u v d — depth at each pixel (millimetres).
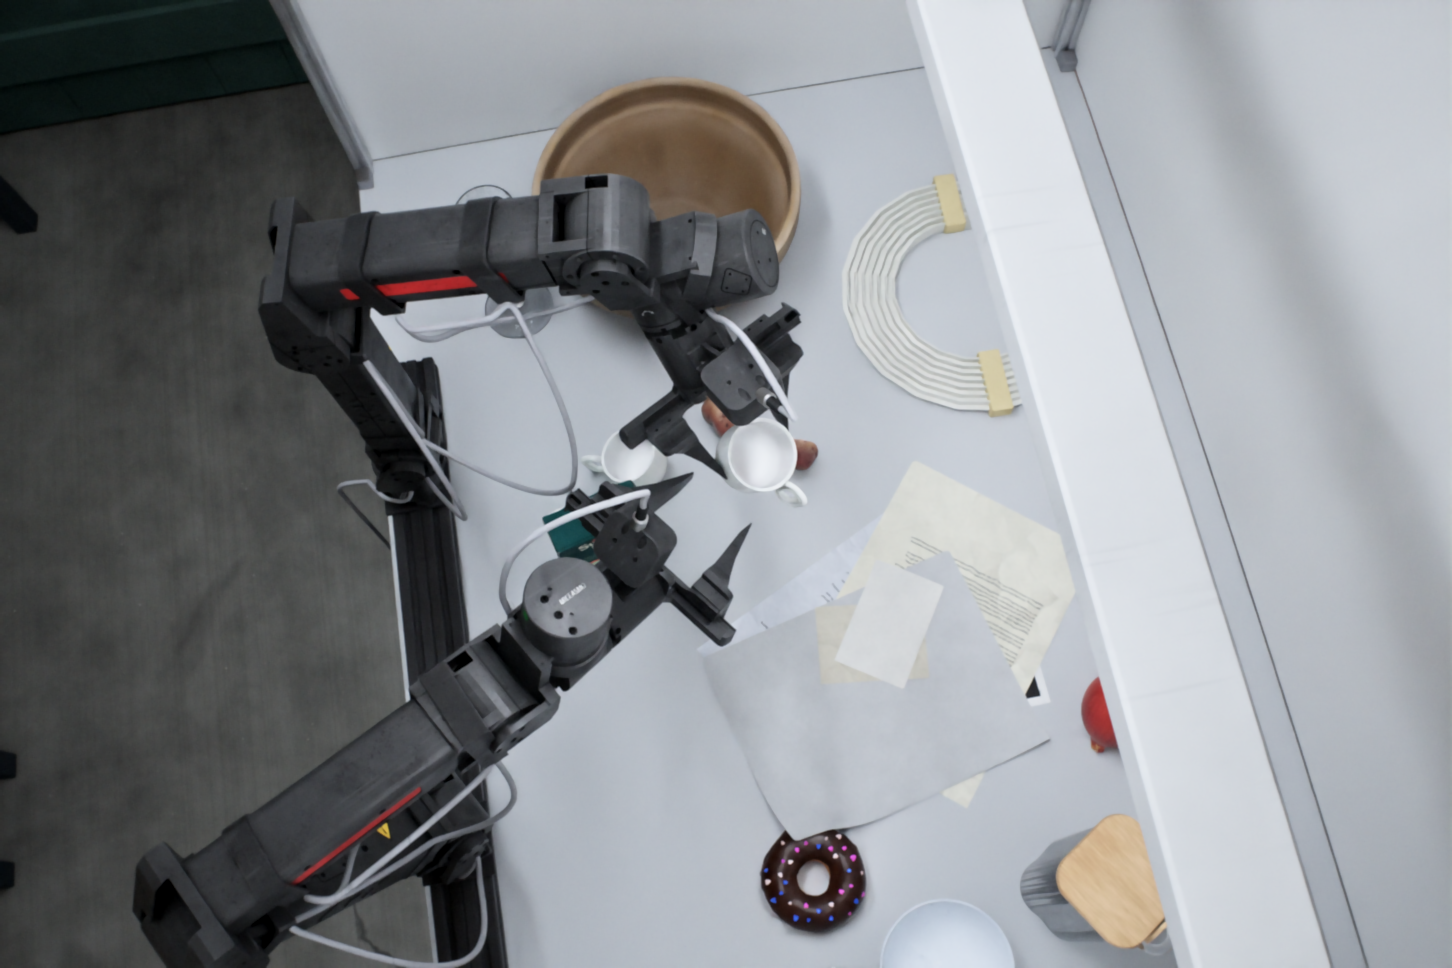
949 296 1400
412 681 1242
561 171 1360
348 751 849
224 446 2255
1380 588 1028
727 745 1241
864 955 1171
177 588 2167
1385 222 931
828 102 1493
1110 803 1210
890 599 1283
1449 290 869
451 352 1397
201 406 2283
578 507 992
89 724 2090
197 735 2079
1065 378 375
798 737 1240
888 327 1374
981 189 398
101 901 1991
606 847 1212
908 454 1339
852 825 1192
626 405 1368
